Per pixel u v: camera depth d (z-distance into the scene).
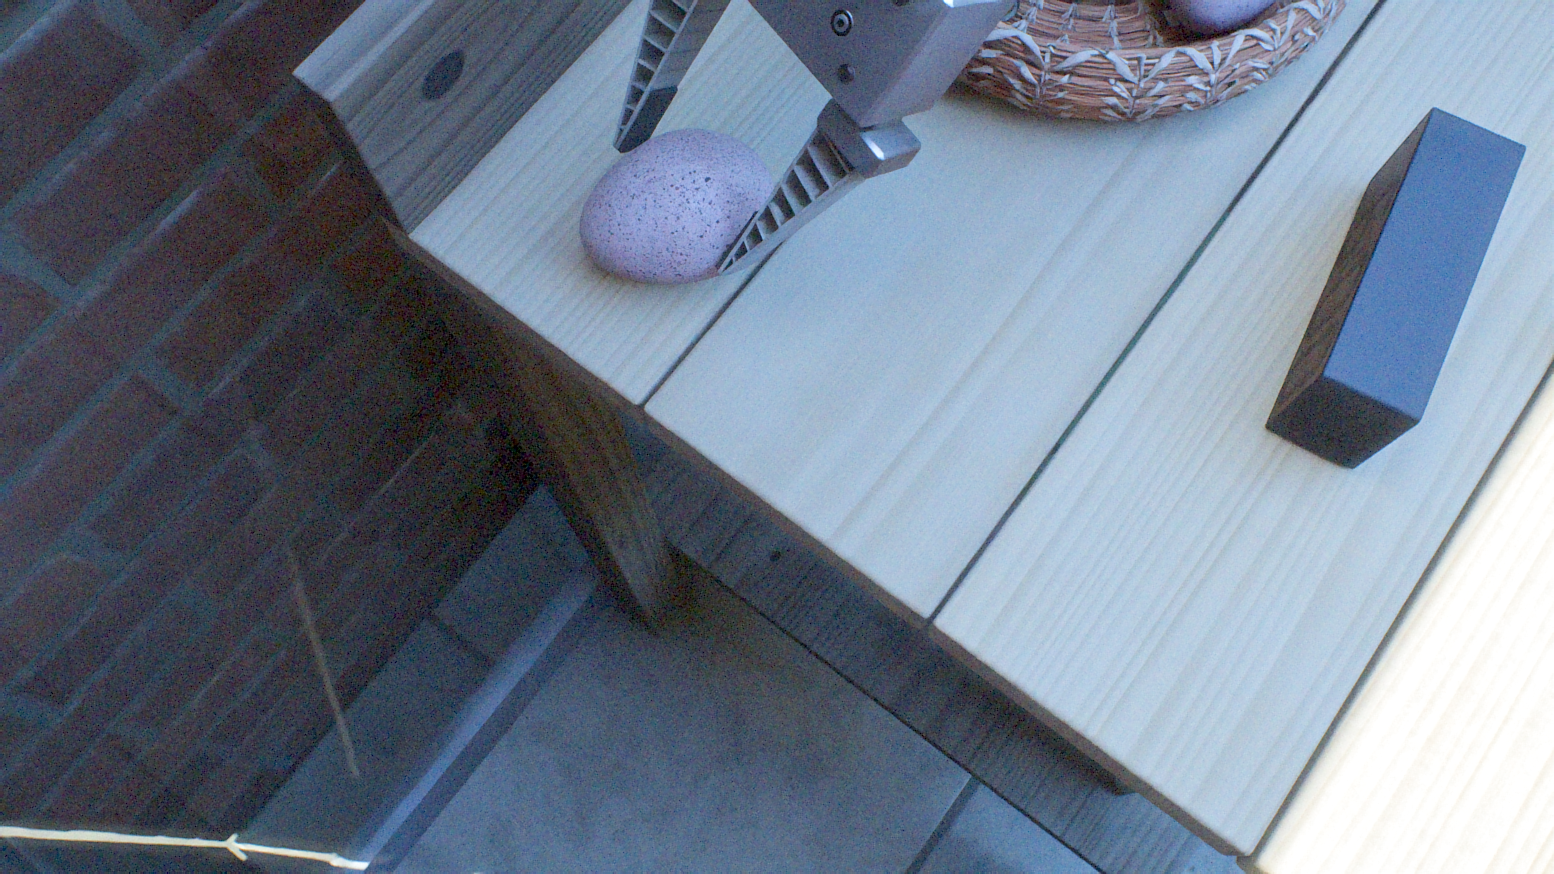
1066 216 0.547
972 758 1.062
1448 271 0.475
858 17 0.407
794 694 1.354
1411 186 0.486
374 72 0.456
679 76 0.494
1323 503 0.509
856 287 0.536
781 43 0.573
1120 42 0.565
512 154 0.553
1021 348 0.528
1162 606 0.495
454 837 1.305
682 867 1.299
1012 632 0.491
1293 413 0.493
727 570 1.109
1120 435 0.517
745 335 0.528
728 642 1.371
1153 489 0.510
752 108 0.562
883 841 1.309
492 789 1.320
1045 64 0.516
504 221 0.543
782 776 1.328
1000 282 0.537
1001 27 0.516
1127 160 0.556
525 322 0.530
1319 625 0.493
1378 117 0.564
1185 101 0.528
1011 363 0.526
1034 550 0.501
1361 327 0.468
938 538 0.502
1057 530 0.504
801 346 0.527
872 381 0.523
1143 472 0.512
